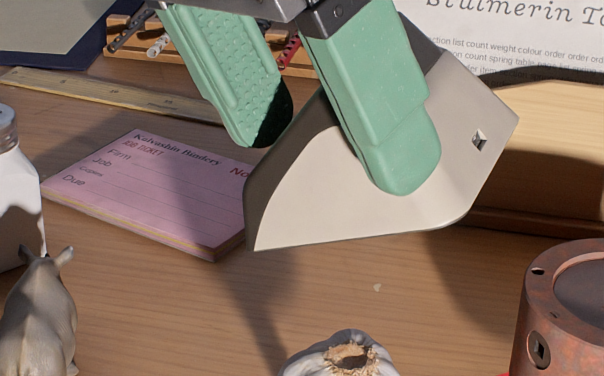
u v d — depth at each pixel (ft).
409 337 1.998
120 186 2.409
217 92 1.363
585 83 2.278
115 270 2.168
